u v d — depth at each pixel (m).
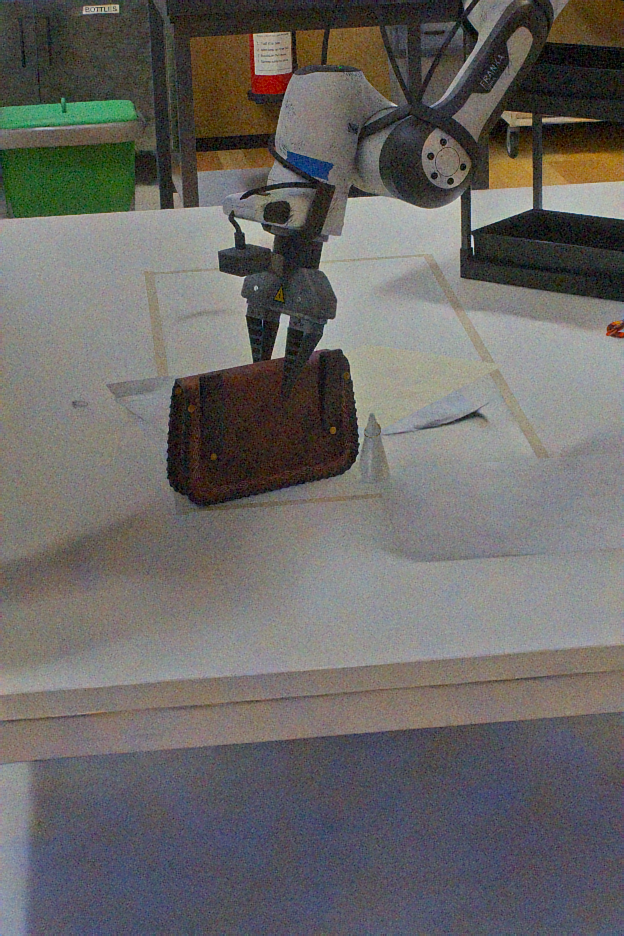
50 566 2.273
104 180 6.328
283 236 2.401
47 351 3.010
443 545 2.284
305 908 2.804
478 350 2.935
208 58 8.407
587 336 2.978
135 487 2.487
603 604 2.127
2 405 2.790
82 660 2.051
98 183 6.330
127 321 3.136
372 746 3.220
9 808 3.085
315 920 2.776
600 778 3.101
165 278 3.354
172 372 2.896
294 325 2.403
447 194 2.359
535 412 2.683
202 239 3.579
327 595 2.174
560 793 3.064
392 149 2.339
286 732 2.044
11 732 2.015
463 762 3.162
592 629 2.073
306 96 2.365
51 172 6.303
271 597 2.174
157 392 2.812
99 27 7.748
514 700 2.059
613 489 2.420
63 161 6.293
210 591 2.195
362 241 3.525
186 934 2.757
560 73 3.106
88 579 2.236
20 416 2.745
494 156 8.239
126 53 7.788
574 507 2.373
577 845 2.927
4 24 7.705
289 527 2.351
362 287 3.261
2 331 3.112
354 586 2.192
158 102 6.922
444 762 3.164
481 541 2.291
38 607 2.173
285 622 2.115
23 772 3.185
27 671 2.033
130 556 2.291
